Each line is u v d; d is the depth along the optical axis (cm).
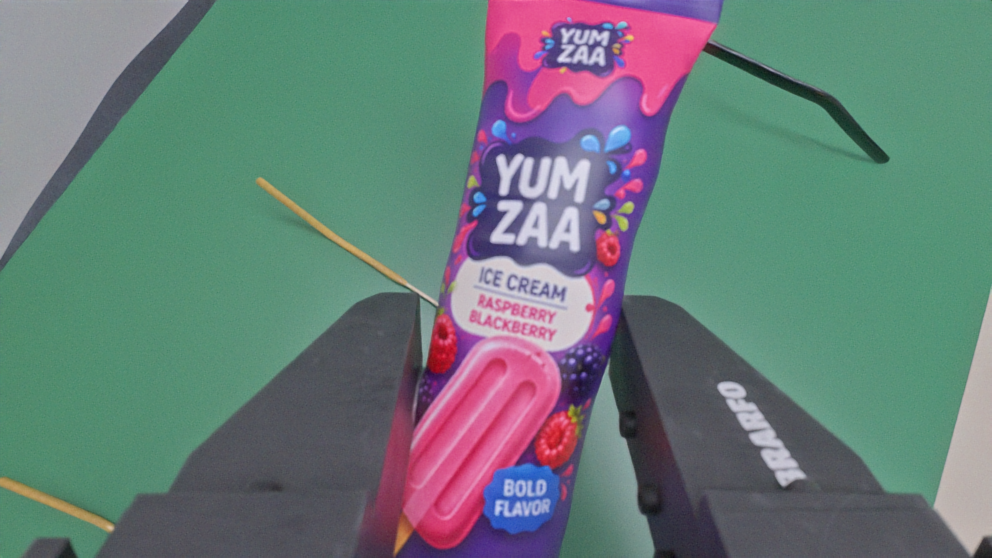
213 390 22.5
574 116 14.6
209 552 8.3
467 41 27.4
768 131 26.7
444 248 24.5
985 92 27.7
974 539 22.0
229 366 22.8
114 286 23.5
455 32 27.5
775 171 26.1
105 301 23.3
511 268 14.2
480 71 27.0
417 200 25.1
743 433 11.6
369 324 14.6
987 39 28.6
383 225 24.7
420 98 26.5
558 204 14.3
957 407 23.4
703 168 26.0
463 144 25.9
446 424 14.7
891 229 25.5
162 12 26.5
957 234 25.6
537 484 14.3
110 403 22.3
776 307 24.3
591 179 14.4
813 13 28.6
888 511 9.2
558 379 14.3
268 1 27.6
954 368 23.9
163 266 23.8
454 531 14.3
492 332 14.4
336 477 10.4
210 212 24.6
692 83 27.2
